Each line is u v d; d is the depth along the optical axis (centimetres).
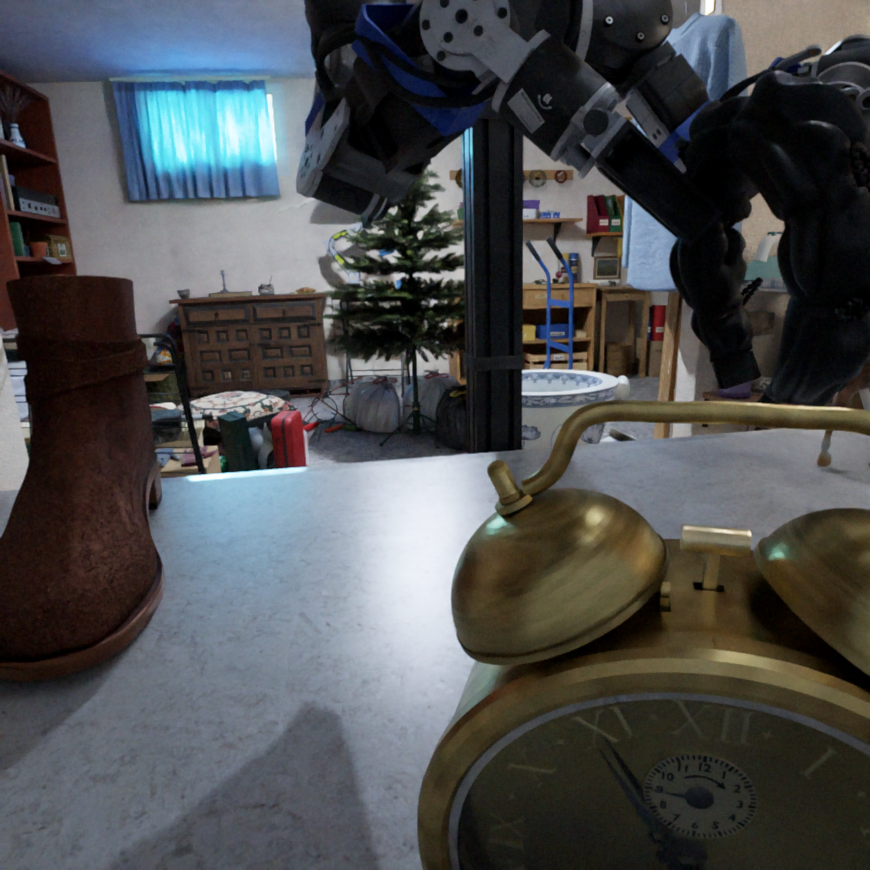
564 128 35.9
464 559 12.1
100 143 408.7
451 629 30.3
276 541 41.1
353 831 19.2
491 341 72.0
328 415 389.4
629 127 31.5
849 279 25.4
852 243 24.7
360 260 311.5
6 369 165.4
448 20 34.7
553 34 35.4
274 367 436.0
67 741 23.3
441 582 35.0
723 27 144.4
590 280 479.4
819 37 163.8
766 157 26.9
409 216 294.4
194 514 46.2
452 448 305.6
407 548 39.4
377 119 46.2
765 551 11.1
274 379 438.0
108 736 23.6
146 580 32.4
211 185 421.1
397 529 42.4
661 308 474.5
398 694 25.7
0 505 49.2
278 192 429.0
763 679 9.0
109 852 18.5
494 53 34.7
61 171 409.7
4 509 48.3
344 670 27.4
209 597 34.0
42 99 389.0
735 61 141.5
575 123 34.0
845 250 24.9
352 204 55.4
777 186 26.9
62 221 408.7
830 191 25.6
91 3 283.9
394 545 39.9
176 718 24.5
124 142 401.8
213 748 22.9
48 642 25.8
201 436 262.7
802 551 10.3
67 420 35.3
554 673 10.2
